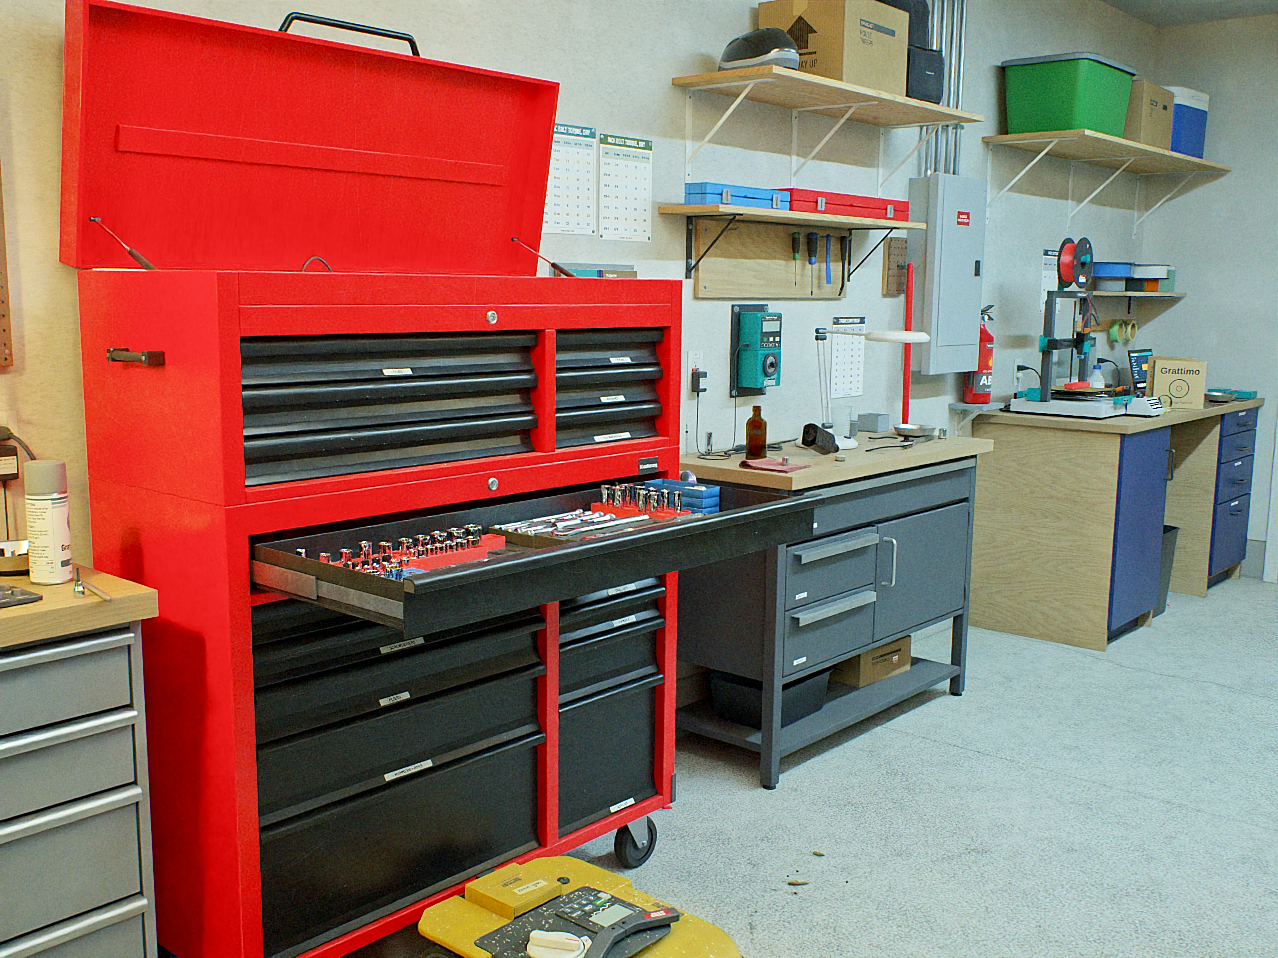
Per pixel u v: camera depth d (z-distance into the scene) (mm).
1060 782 3651
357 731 2313
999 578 5236
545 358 2573
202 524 2109
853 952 2700
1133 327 6405
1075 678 4636
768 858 3141
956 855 3170
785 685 4037
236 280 2028
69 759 2025
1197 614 5582
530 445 2614
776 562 3463
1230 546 6048
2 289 2257
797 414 4259
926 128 4640
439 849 2533
